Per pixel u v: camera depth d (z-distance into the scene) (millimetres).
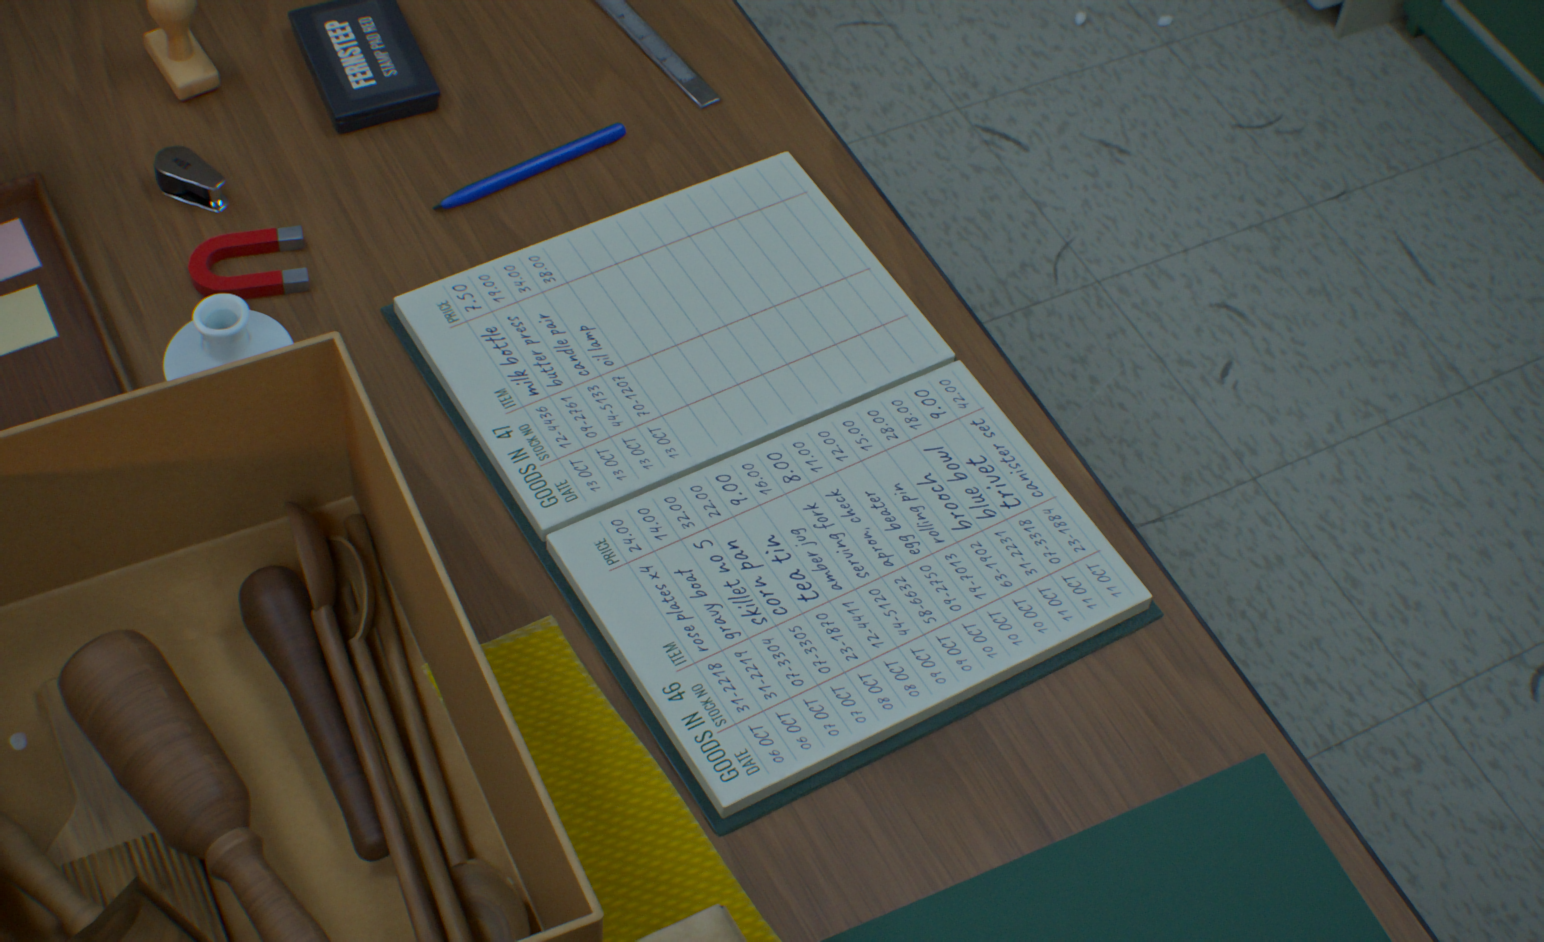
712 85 1462
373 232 1358
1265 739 1188
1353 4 2709
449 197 1370
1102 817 1151
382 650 1172
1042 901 1110
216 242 1330
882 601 1203
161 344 1291
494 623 1193
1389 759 2109
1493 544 2279
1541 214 2589
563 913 1015
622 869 1109
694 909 1098
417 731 1128
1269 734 1191
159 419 1112
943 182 2531
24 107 1402
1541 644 2206
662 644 1175
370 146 1403
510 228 1369
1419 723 2136
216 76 1412
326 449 1190
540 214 1379
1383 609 2216
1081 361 2383
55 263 1317
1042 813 1150
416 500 1238
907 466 1261
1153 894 1117
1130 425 2335
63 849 1075
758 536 1223
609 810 1128
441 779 1113
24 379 1261
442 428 1271
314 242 1350
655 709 1157
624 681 1175
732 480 1245
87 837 1080
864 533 1230
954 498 1250
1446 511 2300
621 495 1233
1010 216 2507
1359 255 2518
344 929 1073
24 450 1084
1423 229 2554
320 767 1127
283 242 1337
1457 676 2174
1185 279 2470
